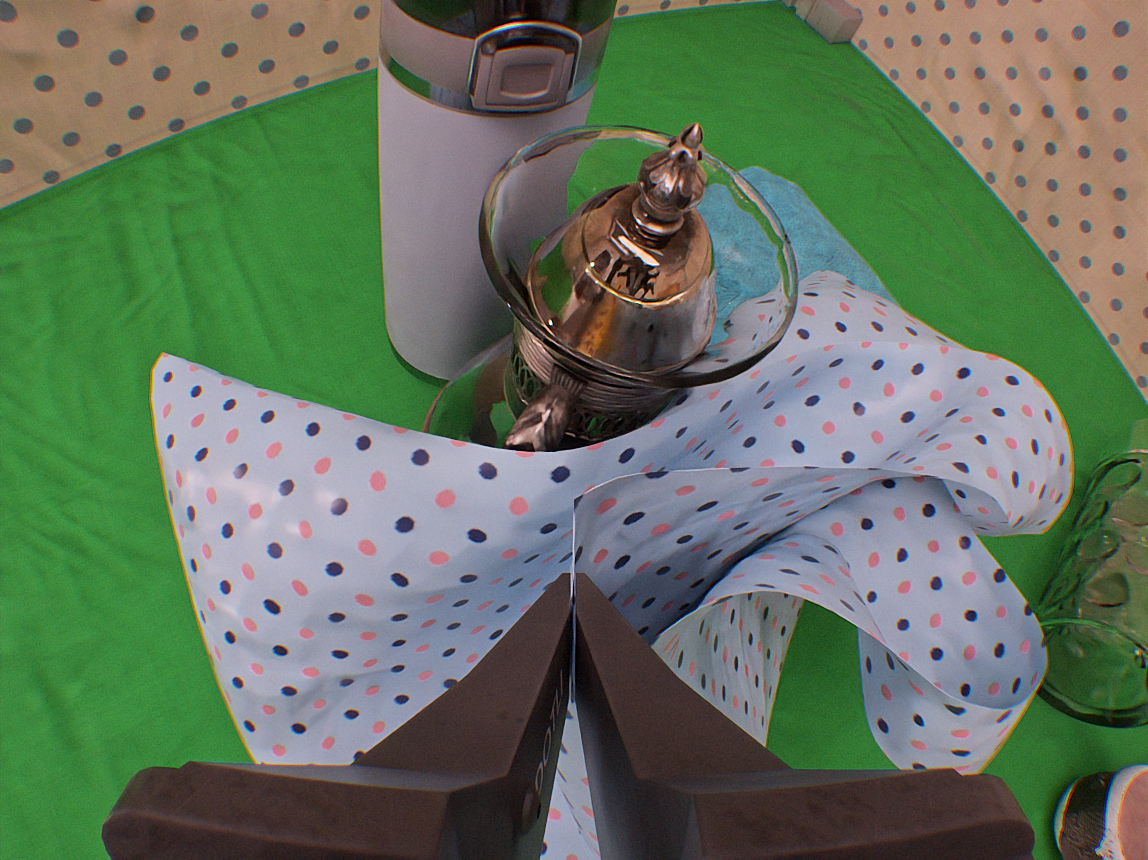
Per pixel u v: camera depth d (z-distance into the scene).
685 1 0.595
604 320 0.165
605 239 0.157
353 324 0.398
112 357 0.357
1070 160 0.506
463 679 0.086
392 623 0.201
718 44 0.589
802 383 0.236
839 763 0.349
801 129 0.558
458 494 0.180
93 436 0.337
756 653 0.256
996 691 0.205
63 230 0.382
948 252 0.536
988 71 0.534
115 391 0.350
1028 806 0.355
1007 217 0.583
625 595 0.197
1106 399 0.516
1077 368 0.521
